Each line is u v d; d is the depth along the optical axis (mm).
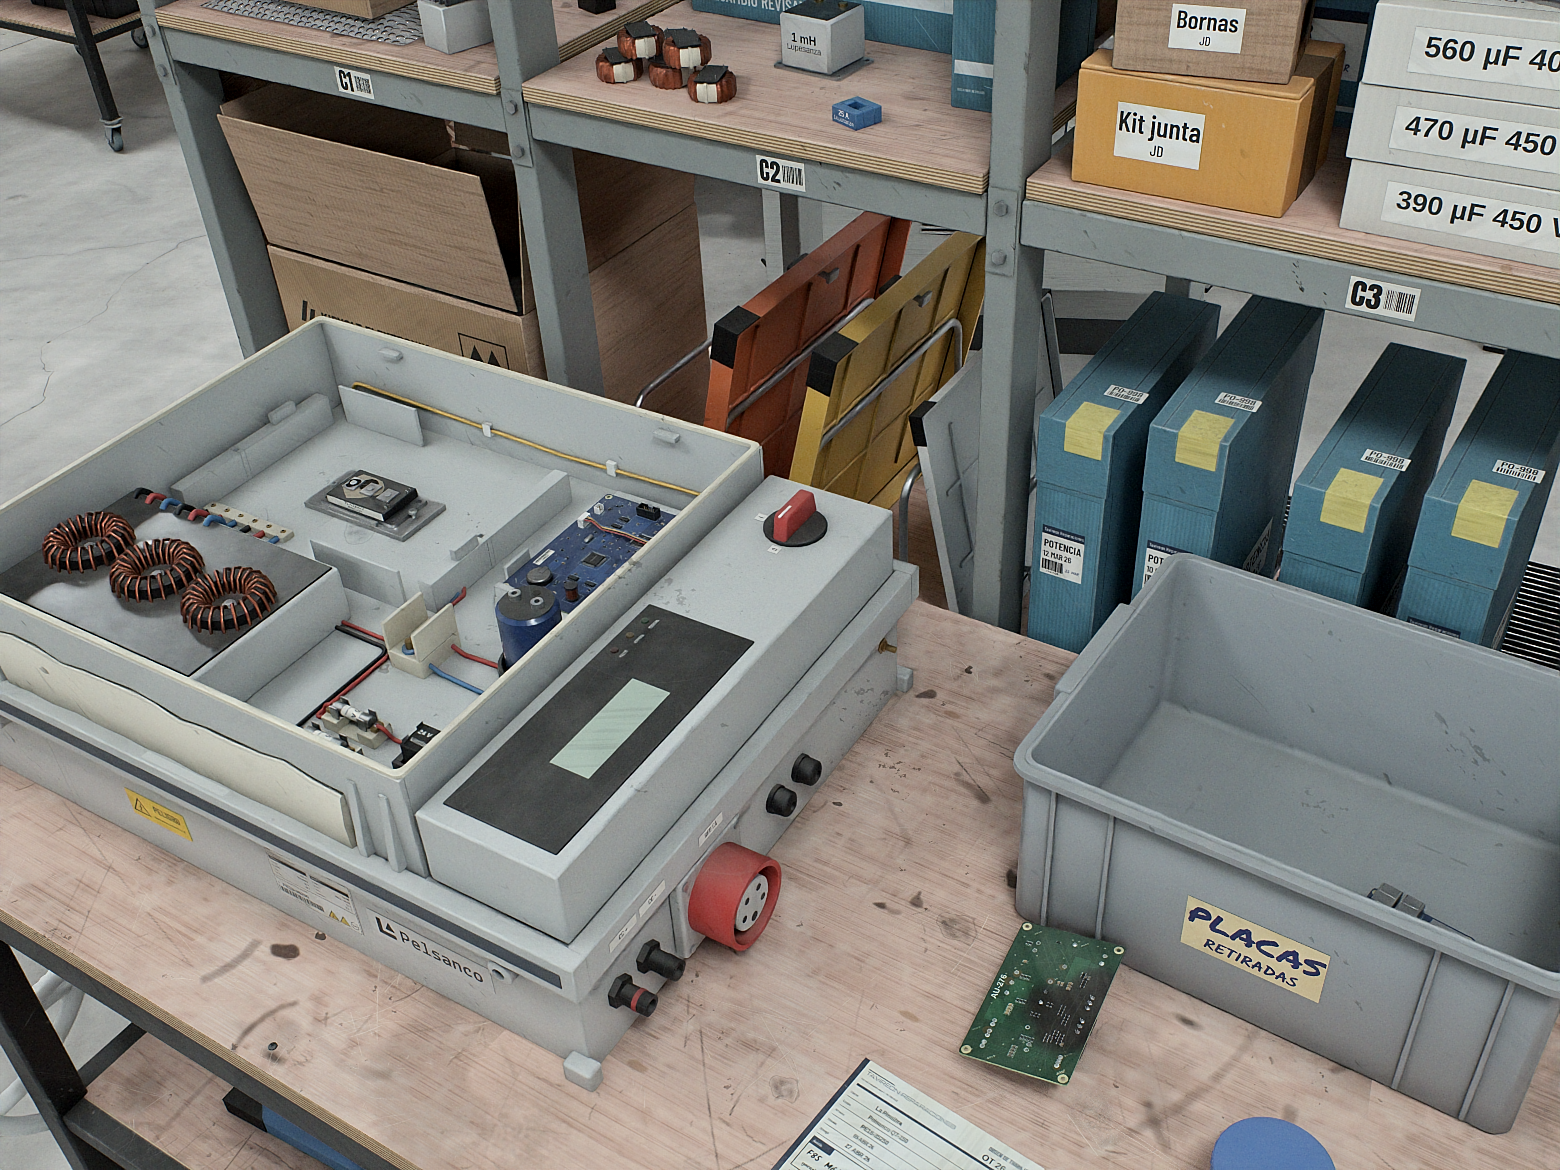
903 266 3337
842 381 1678
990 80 1351
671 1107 1097
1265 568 1617
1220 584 1287
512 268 2075
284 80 1670
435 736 1068
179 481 1462
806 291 1781
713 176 1425
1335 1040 1086
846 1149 1065
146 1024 1240
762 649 1170
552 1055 1136
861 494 1947
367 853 1107
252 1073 1150
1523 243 1092
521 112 1506
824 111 1391
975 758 1358
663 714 1116
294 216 1809
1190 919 1103
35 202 4432
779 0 1563
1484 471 1249
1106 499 1403
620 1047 1139
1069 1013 1101
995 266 1311
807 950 1201
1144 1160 1049
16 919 1264
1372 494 1265
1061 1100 1087
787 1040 1137
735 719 1159
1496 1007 986
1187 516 1360
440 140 2076
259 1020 1173
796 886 1252
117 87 5155
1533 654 1652
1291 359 1410
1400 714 1255
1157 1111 1077
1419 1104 1073
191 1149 1589
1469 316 1122
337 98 1925
